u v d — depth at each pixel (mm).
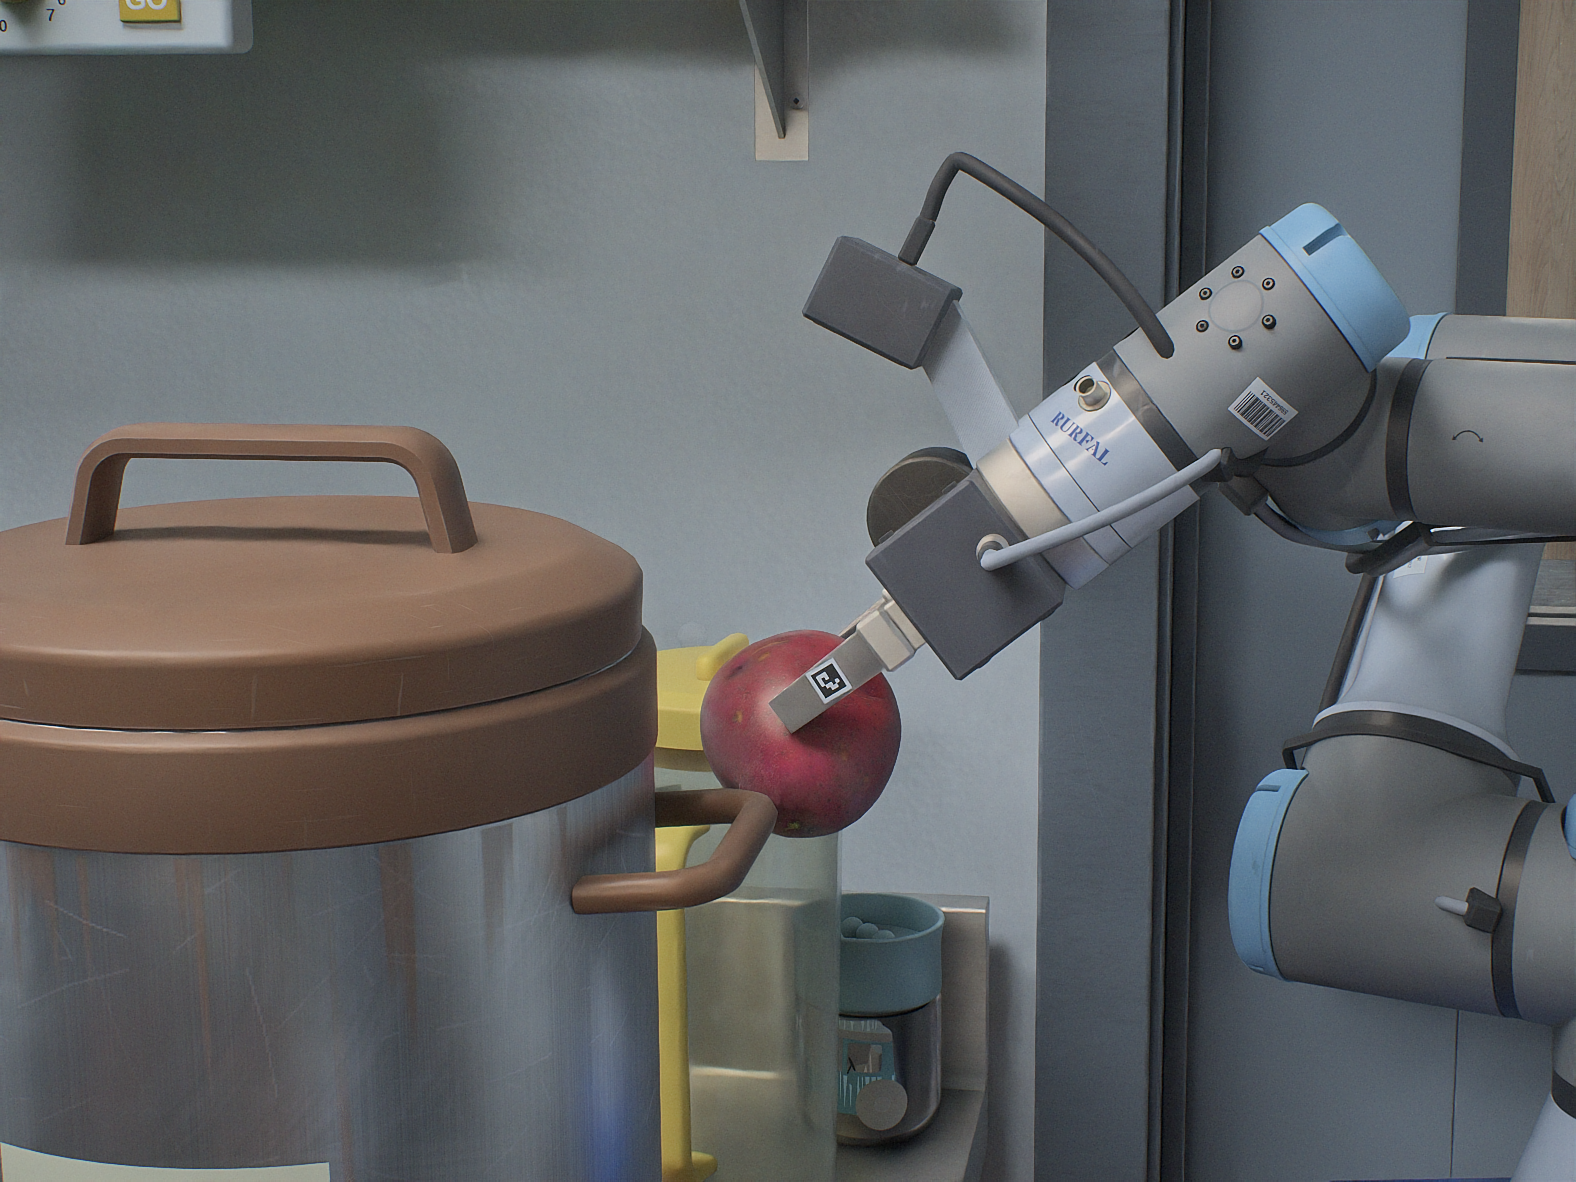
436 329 1391
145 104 1393
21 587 751
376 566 774
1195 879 1492
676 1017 1154
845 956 1284
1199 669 1467
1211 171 1413
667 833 1150
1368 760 1094
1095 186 1309
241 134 1388
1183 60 1356
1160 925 1393
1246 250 944
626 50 1346
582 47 1349
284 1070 728
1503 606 1134
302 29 1371
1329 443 971
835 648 944
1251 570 1452
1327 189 1405
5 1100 747
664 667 1218
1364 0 1383
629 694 786
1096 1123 1407
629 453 1388
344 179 1383
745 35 1334
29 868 726
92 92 1396
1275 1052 1504
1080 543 947
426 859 730
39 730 718
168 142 1395
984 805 1394
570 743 758
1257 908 1095
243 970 721
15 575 768
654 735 817
